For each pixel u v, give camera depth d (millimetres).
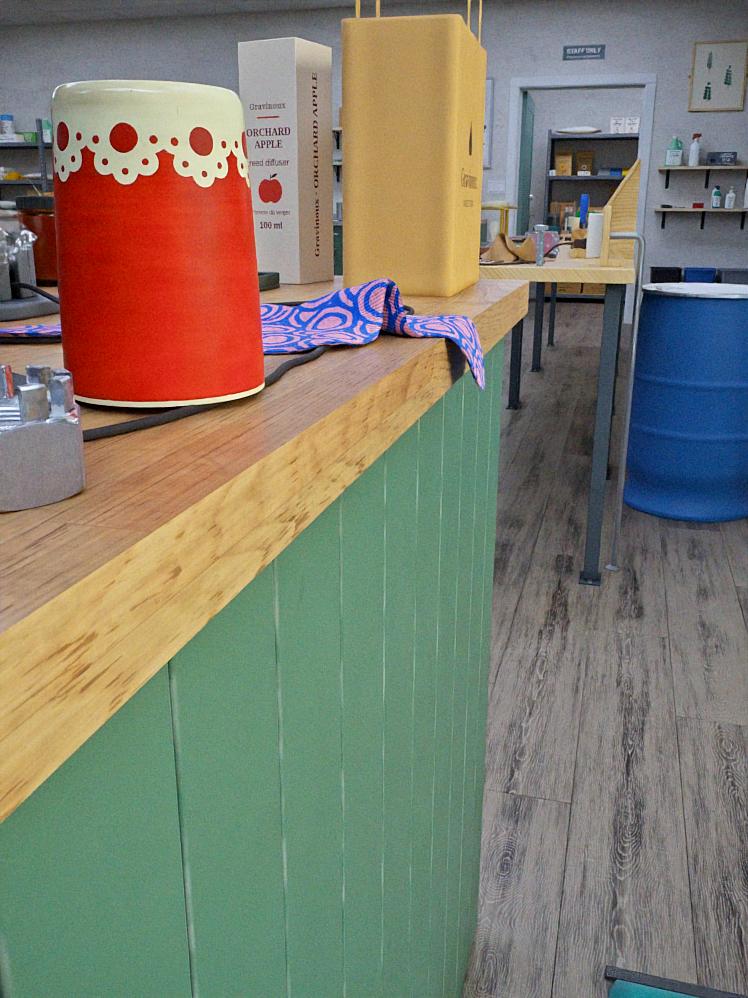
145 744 286
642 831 1521
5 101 9310
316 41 8338
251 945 396
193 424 345
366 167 838
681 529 2963
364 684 554
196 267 348
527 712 1880
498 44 7945
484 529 1042
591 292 10158
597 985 1218
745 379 2892
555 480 3495
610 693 1955
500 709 1891
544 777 1665
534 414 4624
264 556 307
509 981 1224
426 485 691
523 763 1706
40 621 187
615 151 10038
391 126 822
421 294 860
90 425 343
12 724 180
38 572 204
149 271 343
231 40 8536
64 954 250
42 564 209
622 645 2171
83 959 260
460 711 973
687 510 3039
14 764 182
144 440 321
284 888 438
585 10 7692
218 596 273
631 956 1266
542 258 2316
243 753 368
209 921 348
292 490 329
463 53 823
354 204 849
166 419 345
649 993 1200
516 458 3803
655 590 2486
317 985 507
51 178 9123
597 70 7800
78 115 333
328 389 413
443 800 907
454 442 796
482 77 959
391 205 842
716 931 1310
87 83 331
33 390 241
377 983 666
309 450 343
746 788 1635
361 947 605
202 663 323
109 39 8839
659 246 8075
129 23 8743
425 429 670
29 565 208
